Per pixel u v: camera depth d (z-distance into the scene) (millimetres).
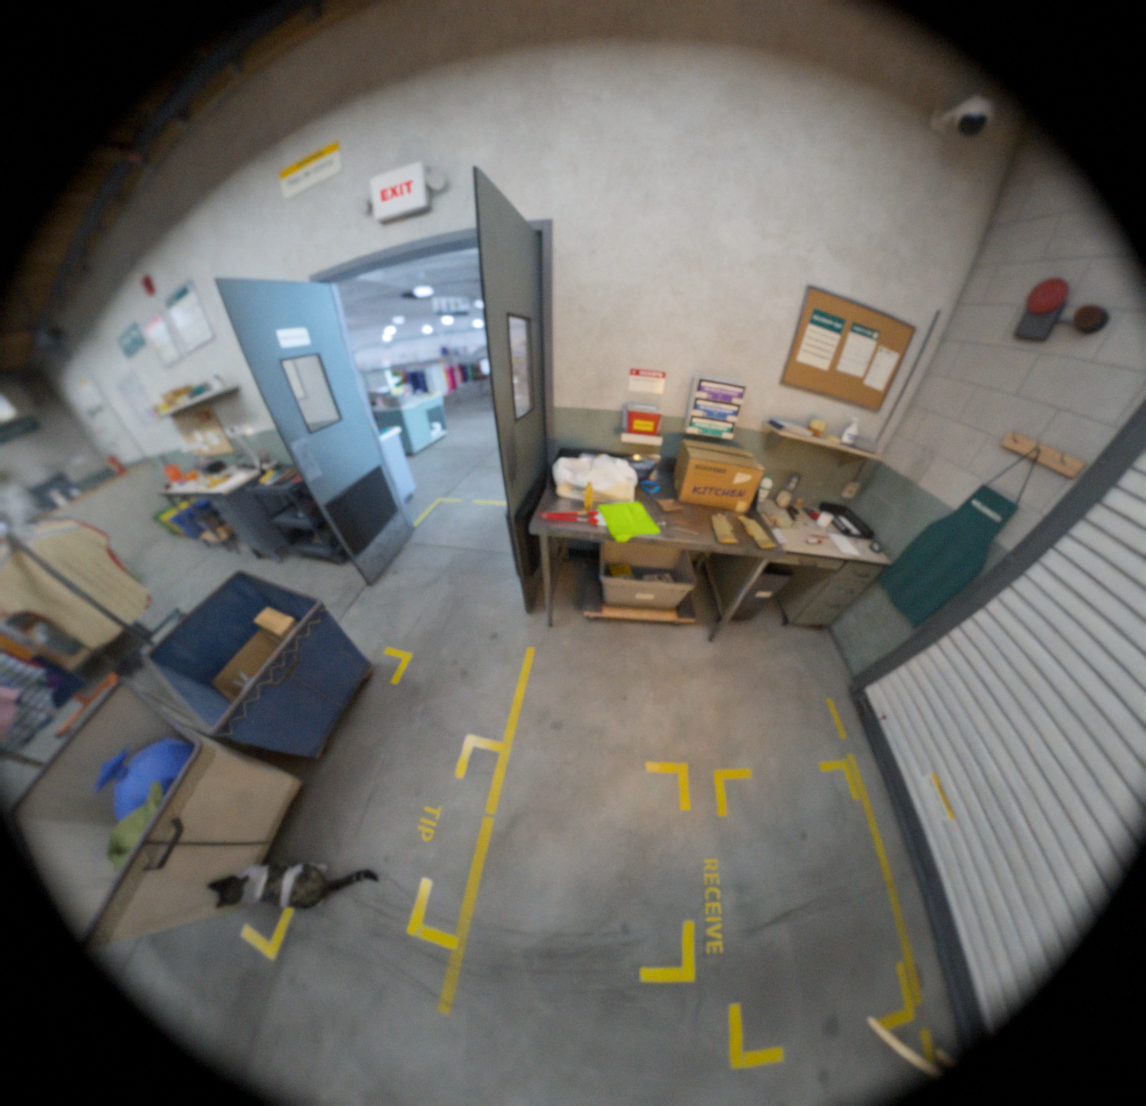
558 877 783
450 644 1623
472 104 517
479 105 522
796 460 1480
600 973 520
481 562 2215
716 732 1248
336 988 355
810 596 1529
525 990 469
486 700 1372
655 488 1485
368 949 485
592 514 1241
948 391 819
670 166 665
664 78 422
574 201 808
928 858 556
